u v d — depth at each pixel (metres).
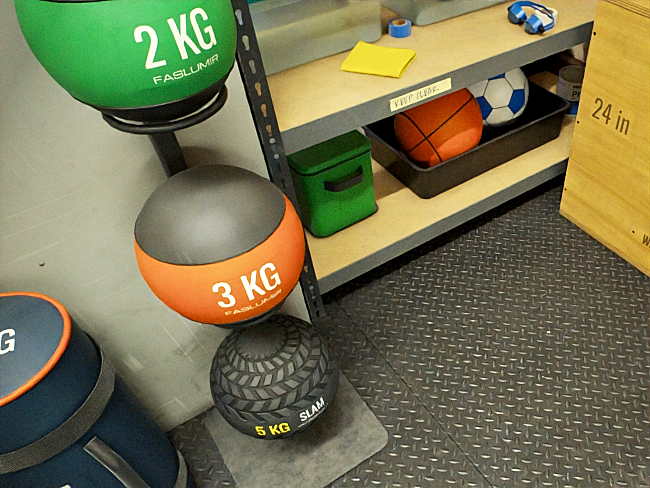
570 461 1.128
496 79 1.544
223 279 0.685
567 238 1.582
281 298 0.771
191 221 0.668
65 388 0.709
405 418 1.195
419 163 1.488
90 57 0.486
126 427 0.831
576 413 1.202
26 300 0.748
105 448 0.766
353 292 1.444
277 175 1.050
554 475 1.108
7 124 0.688
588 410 1.207
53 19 0.471
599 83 1.320
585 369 1.279
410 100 1.142
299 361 0.925
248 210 0.694
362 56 1.187
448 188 1.508
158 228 0.674
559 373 1.272
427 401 1.223
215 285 0.686
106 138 0.766
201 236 0.667
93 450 0.756
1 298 0.751
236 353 0.914
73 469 0.765
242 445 1.142
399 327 1.365
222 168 0.724
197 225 0.667
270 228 0.709
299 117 1.043
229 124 0.861
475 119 1.434
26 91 0.680
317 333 0.994
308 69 1.173
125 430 0.829
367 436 1.155
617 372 1.273
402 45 1.250
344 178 1.310
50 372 0.683
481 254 1.539
